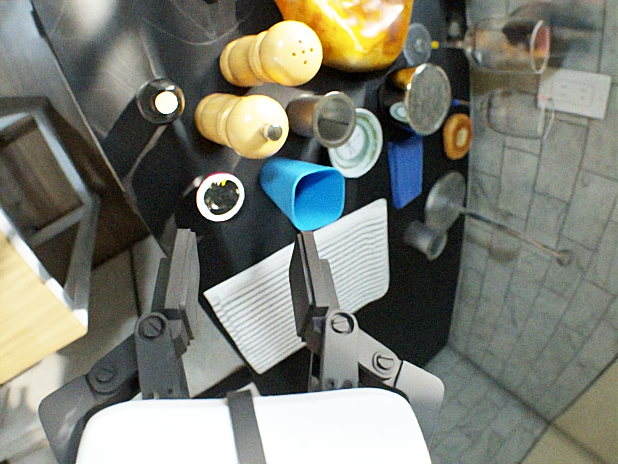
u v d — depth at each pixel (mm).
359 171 428
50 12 181
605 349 489
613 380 495
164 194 314
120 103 251
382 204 498
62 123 849
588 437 610
